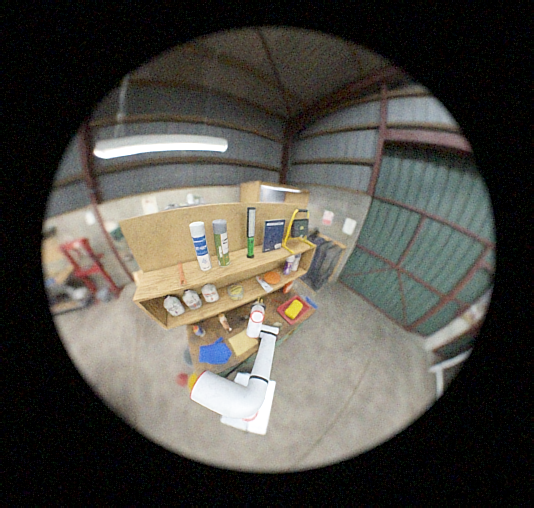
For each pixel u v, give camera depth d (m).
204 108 1.097
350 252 2.014
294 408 0.546
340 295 2.222
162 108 0.693
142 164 1.042
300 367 1.009
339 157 1.690
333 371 0.901
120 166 0.781
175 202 1.732
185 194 1.784
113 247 1.147
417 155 0.633
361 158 1.353
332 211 2.163
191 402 0.454
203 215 0.477
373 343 1.133
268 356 0.360
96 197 0.664
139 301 0.267
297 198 2.843
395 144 0.803
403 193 1.067
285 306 1.046
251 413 0.131
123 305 1.103
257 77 0.727
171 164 1.428
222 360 0.530
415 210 0.949
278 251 0.731
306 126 1.975
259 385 0.223
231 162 2.063
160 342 0.935
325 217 2.347
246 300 0.688
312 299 2.135
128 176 0.993
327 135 1.702
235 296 0.657
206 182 2.059
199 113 1.120
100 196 0.736
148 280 0.354
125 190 1.069
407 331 1.079
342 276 2.519
